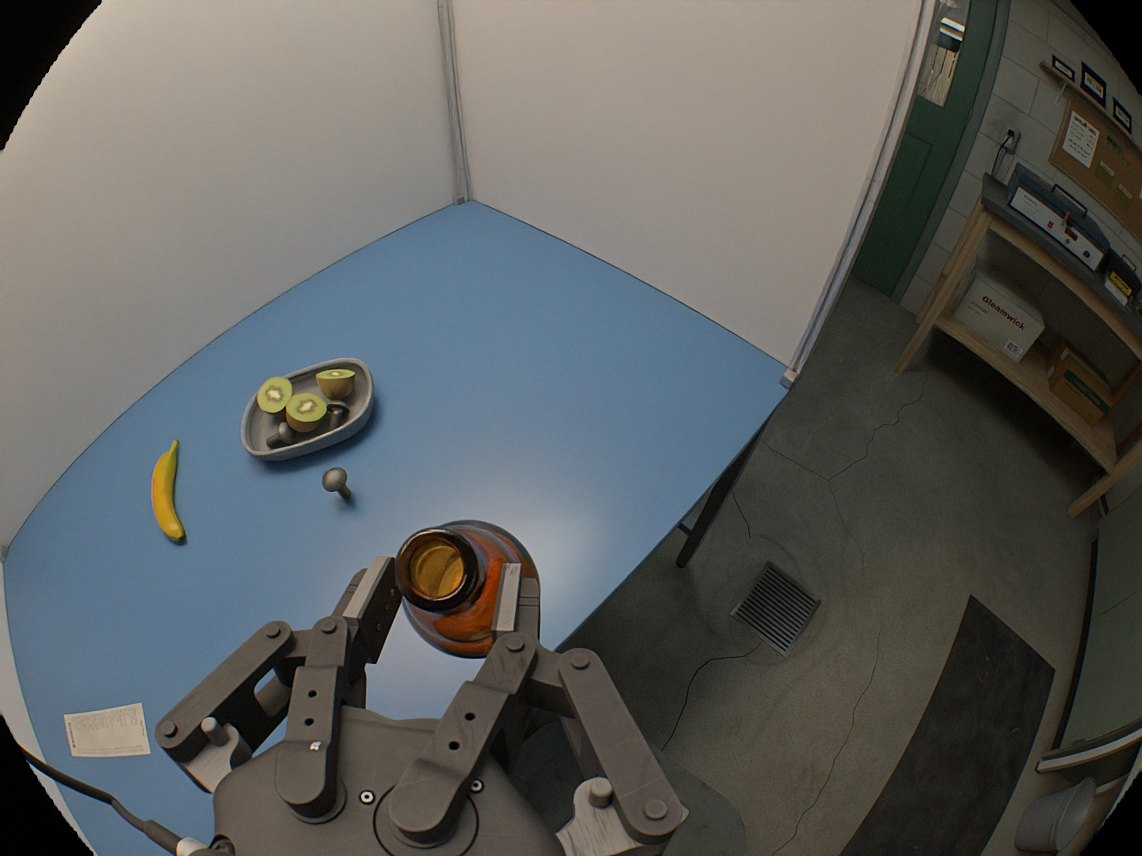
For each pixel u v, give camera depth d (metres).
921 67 0.256
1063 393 1.195
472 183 0.887
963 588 1.121
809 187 0.442
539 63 0.568
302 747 0.073
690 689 1.008
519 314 0.681
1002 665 0.944
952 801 0.723
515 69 0.604
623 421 0.565
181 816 0.236
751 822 0.793
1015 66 0.828
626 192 0.639
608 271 0.753
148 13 0.209
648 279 0.726
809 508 1.310
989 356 1.325
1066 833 0.358
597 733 0.094
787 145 0.426
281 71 0.469
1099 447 1.078
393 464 0.520
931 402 1.593
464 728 0.088
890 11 0.241
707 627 1.104
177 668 0.343
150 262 0.485
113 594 0.375
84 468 0.484
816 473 1.385
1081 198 0.939
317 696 0.089
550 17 0.493
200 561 0.425
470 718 0.094
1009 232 1.011
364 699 0.118
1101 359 1.194
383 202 0.786
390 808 0.064
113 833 0.160
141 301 0.504
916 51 0.247
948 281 1.296
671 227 0.626
